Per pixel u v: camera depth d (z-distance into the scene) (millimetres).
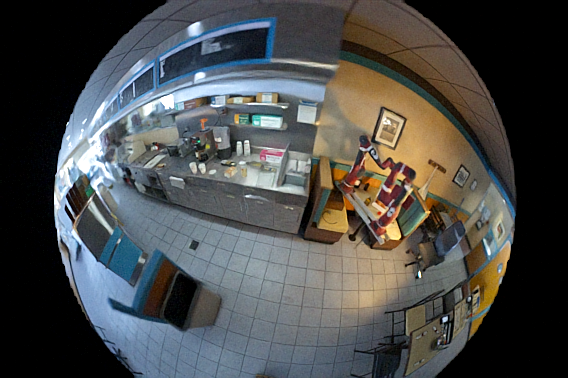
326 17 344
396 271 1780
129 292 952
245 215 2001
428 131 1210
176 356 610
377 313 1323
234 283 1594
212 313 1134
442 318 467
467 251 1774
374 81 1084
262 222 2039
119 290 852
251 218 2023
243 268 1762
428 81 694
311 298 1547
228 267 1738
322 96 1395
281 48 596
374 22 259
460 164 1200
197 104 1401
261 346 1049
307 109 1545
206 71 722
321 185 1424
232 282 1599
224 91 1473
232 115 1723
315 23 405
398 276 1709
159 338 700
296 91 1407
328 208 2051
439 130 1101
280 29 475
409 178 980
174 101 1541
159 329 809
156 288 692
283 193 1554
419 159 1552
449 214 1988
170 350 641
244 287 1578
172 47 455
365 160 1851
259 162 1805
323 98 1410
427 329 495
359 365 767
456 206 1743
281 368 839
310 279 1737
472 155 908
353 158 1878
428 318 972
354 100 1335
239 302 1426
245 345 1030
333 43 508
